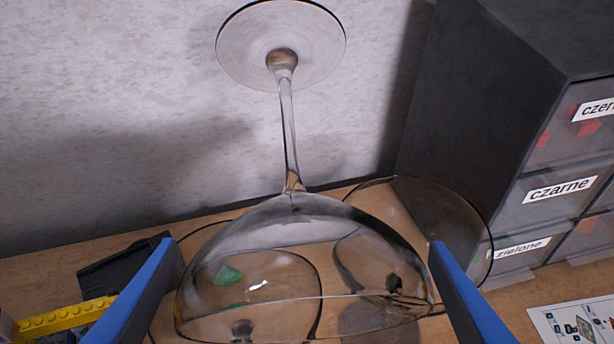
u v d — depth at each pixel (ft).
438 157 1.272
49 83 1.122
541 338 1.264
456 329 0.423
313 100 1.406
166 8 1.070
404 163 1.499
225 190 1.591
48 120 1.195
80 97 1.173
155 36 1.112
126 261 1.309
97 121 1.240
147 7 1.055
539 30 0.896
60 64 1.095
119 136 1.296
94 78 1.146
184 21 1.105
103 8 1.029
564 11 0.954
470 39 1.027
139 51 1.128
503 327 0.378
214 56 1.198
